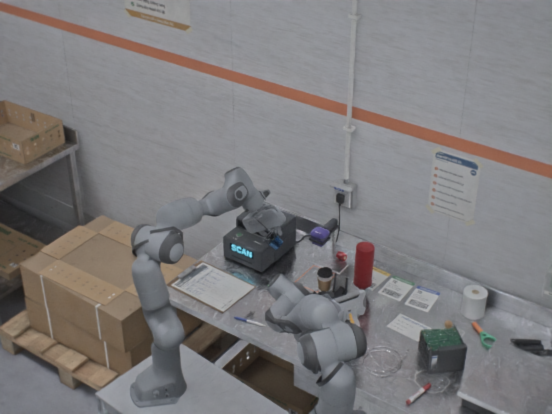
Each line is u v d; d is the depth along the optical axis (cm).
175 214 315.5
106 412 351.0
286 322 289.0
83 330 441.7
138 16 431.0
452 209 370.9
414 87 355.7
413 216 385.0
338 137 390.4
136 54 443.9
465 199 364.8
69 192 532.3
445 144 358.8
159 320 325.4
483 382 321.3
